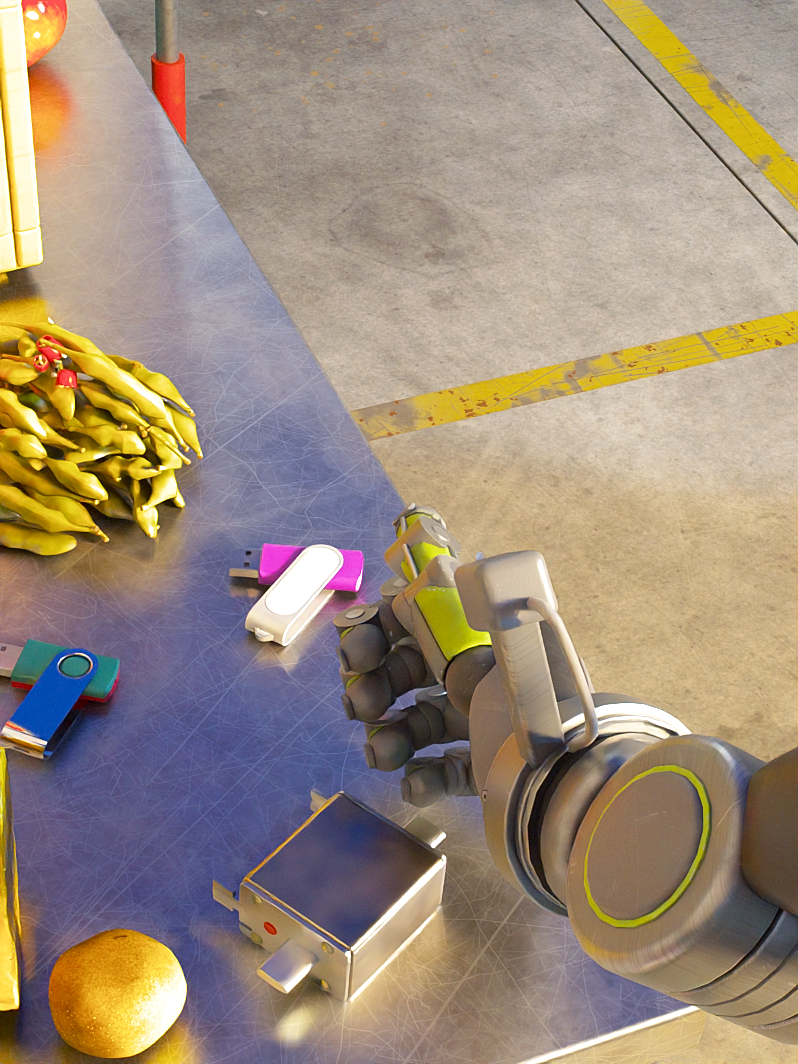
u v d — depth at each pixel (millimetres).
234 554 792
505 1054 653
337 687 758
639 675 1906
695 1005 510
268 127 2508
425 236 2369
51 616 775
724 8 2768
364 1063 647
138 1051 631
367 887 660
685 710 1879
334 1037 653
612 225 2404
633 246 2377
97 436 792
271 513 821
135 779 722
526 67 2636
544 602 498
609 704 571
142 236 945
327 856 668
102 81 1034
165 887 691
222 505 822
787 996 499
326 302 2272
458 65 2631
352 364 2200
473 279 2316
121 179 975
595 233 2391
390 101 2563
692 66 2659
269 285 925
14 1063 641
